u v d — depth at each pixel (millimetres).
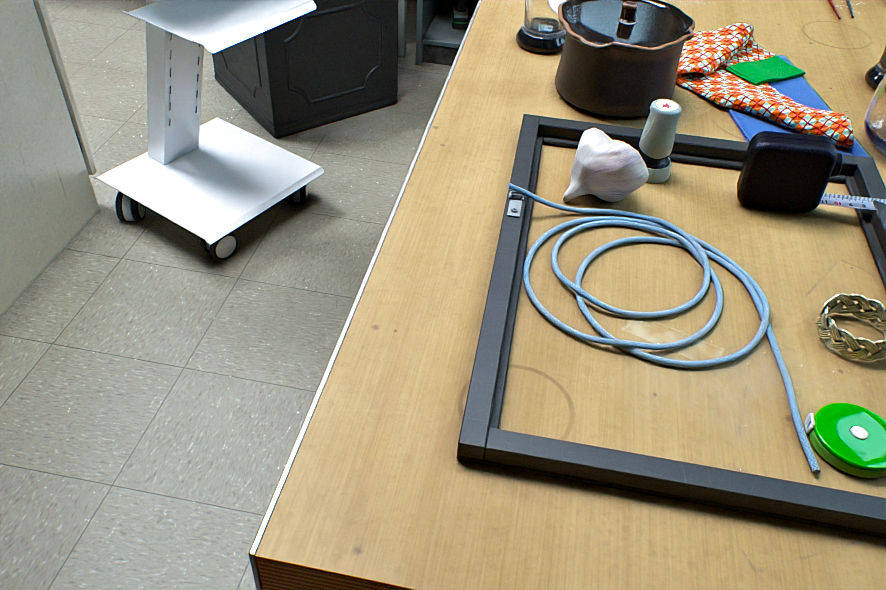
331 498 431
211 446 1533
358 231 2067
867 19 976
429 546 412
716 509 439
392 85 2531
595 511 433
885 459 456
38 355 1688
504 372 500
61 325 1757
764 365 524
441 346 522
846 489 454
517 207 614
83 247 1961
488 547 414
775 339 536
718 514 436
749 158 630
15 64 1679
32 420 1560
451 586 397
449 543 414
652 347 522
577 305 559
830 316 564
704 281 578
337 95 2420
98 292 1842
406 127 2479
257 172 2036
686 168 703
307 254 1985
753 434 480
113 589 1312
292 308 1835
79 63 2676
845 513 422
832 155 609
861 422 475
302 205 2140
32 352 1693
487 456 445
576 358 520
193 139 2065
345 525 419
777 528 432
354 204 2156
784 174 628
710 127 760
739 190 653
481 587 397
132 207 1994
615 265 595
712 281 587
